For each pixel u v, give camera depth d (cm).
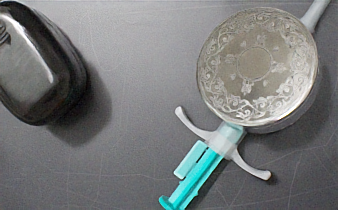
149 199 18.3
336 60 17.4
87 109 19.0
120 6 19.0
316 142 17.4
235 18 17.0
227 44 16.7
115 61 18.9
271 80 15.3
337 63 17.4
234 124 15.5
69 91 16.4
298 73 14.8
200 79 16.7
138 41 18.8
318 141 17.3
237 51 16.4
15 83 16.3
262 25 16.2
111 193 18.5
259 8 16.6
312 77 14.5
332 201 17.1
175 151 18.3
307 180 17.3
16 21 16.5
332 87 17.4
